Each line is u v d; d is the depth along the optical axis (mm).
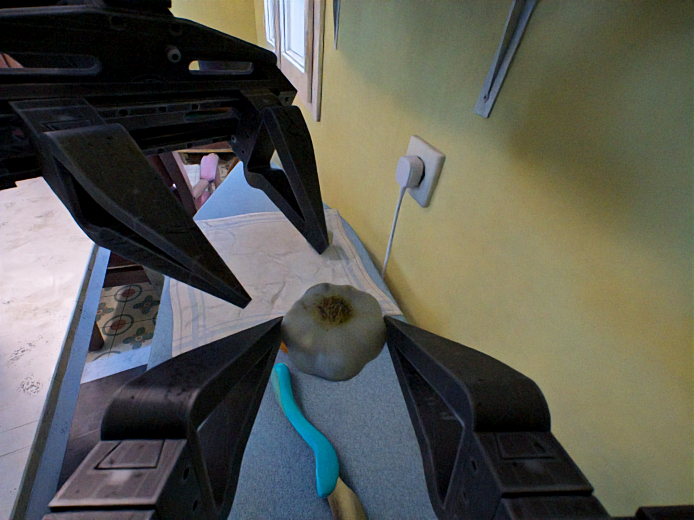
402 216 462
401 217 466
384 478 260
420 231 418
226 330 355
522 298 268
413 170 366
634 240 183
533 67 230
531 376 270
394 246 503
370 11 473
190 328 354
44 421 260
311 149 149
